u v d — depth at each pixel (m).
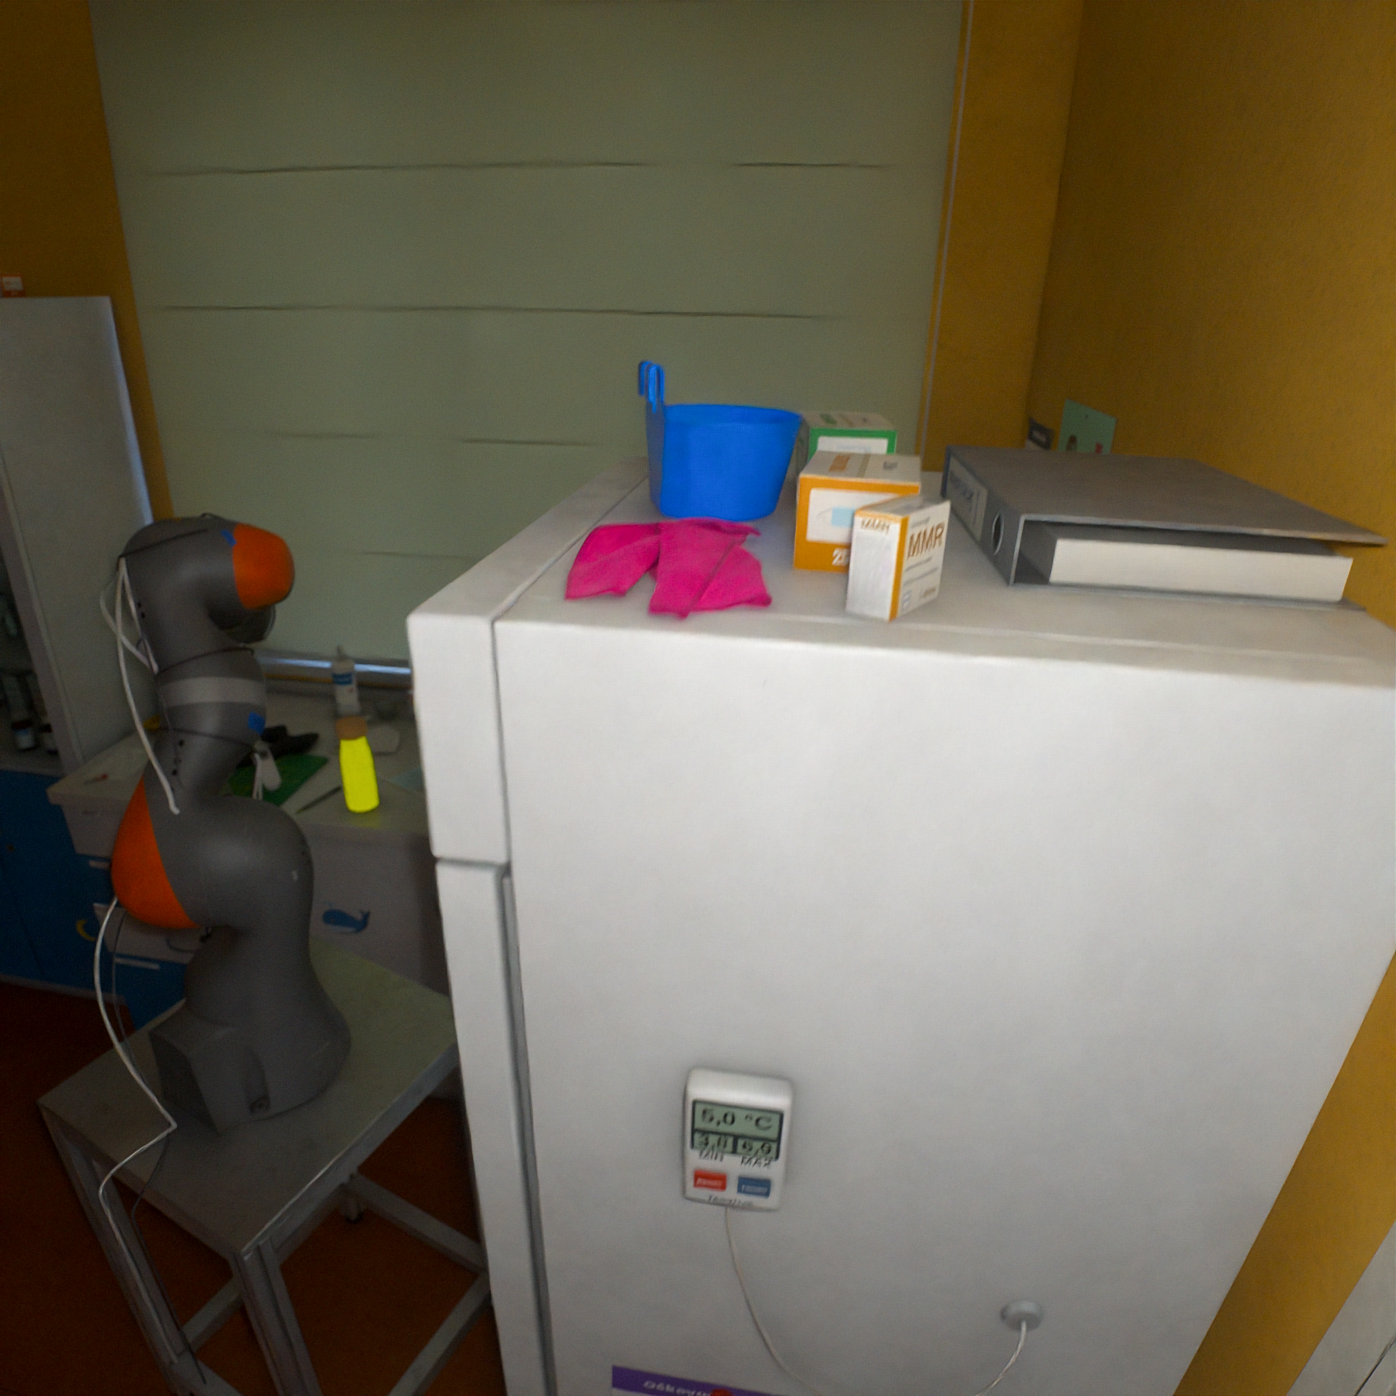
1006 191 1.677
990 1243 0.655
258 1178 1.126
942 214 1.710
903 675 0.481
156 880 1.079
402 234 1.857
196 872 1.083
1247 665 0.471
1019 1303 0.679
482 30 1.679
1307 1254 0.631
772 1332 0.740
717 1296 0.729
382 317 1.933
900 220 1.714
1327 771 0.467
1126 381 1.218
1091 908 0.523
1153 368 1.117
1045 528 0.613
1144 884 0.511
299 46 1.733
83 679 2.019
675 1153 0.662
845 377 1.848
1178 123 1.067
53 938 2.292
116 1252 1.338
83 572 1.991
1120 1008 0.549
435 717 0.535
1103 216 1.366
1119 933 0.527
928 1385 0.743
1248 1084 0.560
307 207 1.860
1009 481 0.679
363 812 1.833
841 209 1.721
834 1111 0.620
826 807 0.521
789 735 0.505
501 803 0.555
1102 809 0.496
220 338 2.003
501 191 1.796
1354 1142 0.595
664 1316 0.752
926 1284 0.685
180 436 2.115
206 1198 1.095
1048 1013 0.559
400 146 1.787
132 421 2.096
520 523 2.082
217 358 2.024
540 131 1.740
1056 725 0.479
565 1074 0.644
